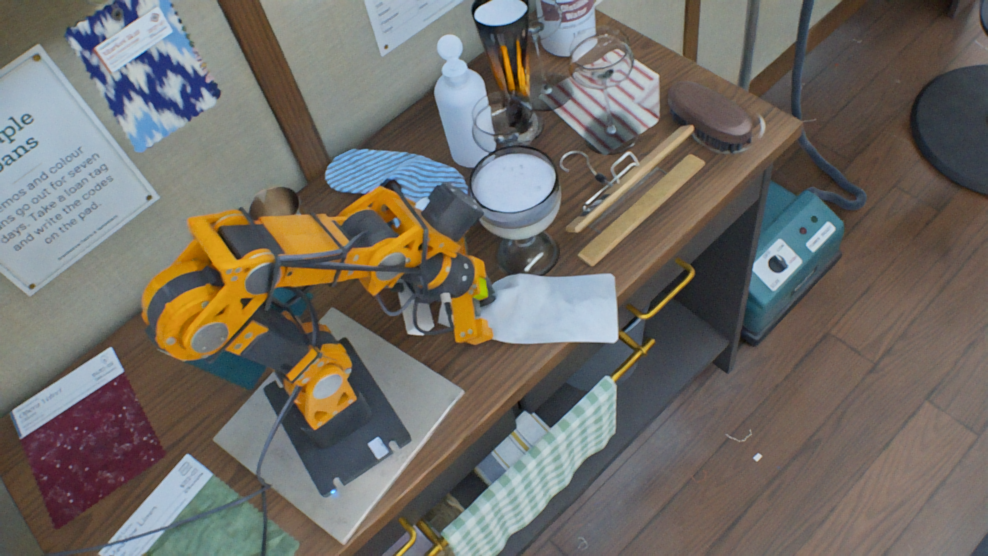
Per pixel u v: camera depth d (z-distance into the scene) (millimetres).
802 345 1934
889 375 1863
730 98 1290
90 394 1159
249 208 1165
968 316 1912
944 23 2427
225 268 741
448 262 975
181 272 784
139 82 789
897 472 1743
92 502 1067
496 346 1110
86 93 993
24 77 929
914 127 2211
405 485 1021
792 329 1960
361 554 1101
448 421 1060
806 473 1771
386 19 1253
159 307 769
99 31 734
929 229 2054
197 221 781
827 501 1733
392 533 1131
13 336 1113
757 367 1921
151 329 793
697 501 1773
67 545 1041
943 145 2152
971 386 1821
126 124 804
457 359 1107
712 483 1789
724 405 1882
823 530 1702
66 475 1094
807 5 1702
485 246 1202
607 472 1837
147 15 756
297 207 1206
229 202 1245
